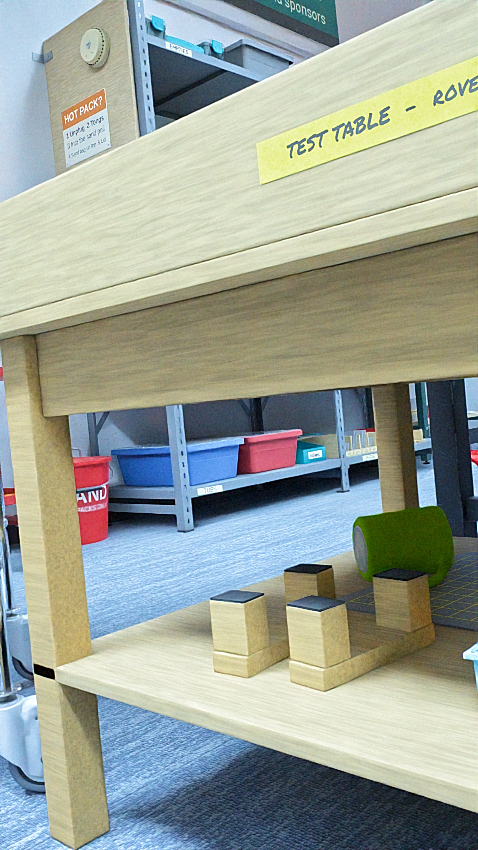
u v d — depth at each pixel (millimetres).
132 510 2810
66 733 761
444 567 924
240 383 577
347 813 784
